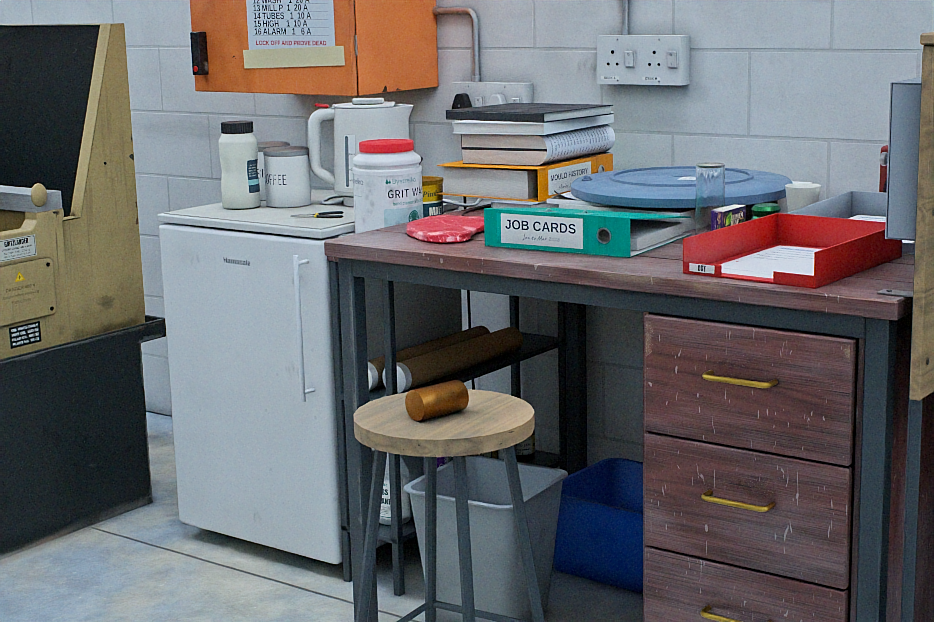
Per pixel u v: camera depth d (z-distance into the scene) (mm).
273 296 3500
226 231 3560
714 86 3565
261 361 3564
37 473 3811
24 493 3785
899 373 2605
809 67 3415
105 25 3952
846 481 2506
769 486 2594
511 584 3165
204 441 3739
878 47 3311
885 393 2452
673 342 2655
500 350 3709
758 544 2629
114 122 3988
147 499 4121
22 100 4276
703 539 2694
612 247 2838
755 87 3503
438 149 4091
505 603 3173
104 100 3953
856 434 2501
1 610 3441
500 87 3876
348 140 3668
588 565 3513
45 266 3810
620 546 3441
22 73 4253
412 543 3785
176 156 4712
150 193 4816
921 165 2334
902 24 3270
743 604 2670
